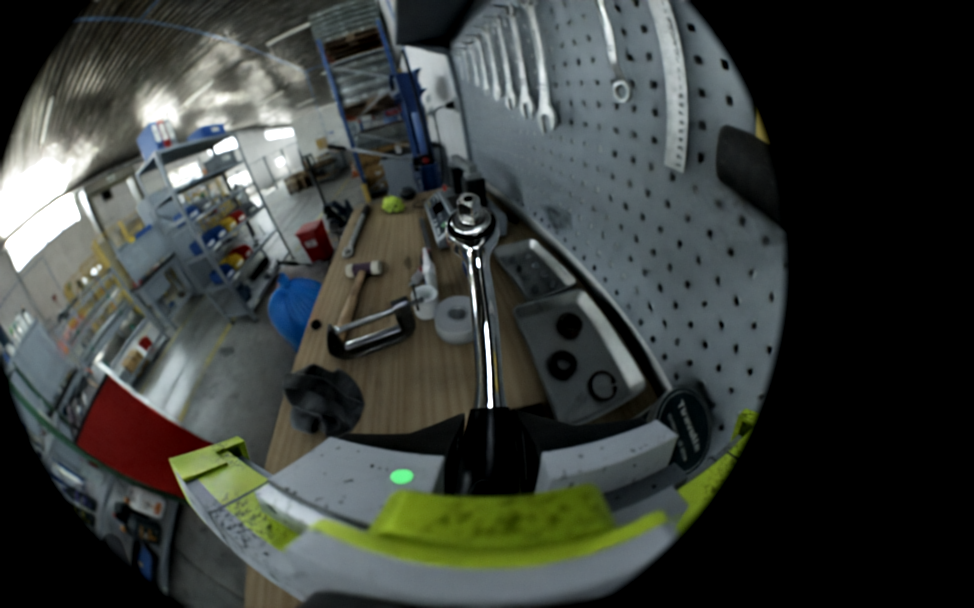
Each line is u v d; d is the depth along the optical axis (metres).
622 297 0.260
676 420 0.069
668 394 0.096
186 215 1.400
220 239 1.814
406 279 0.607
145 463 0.398
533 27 0.212
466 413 0.293
